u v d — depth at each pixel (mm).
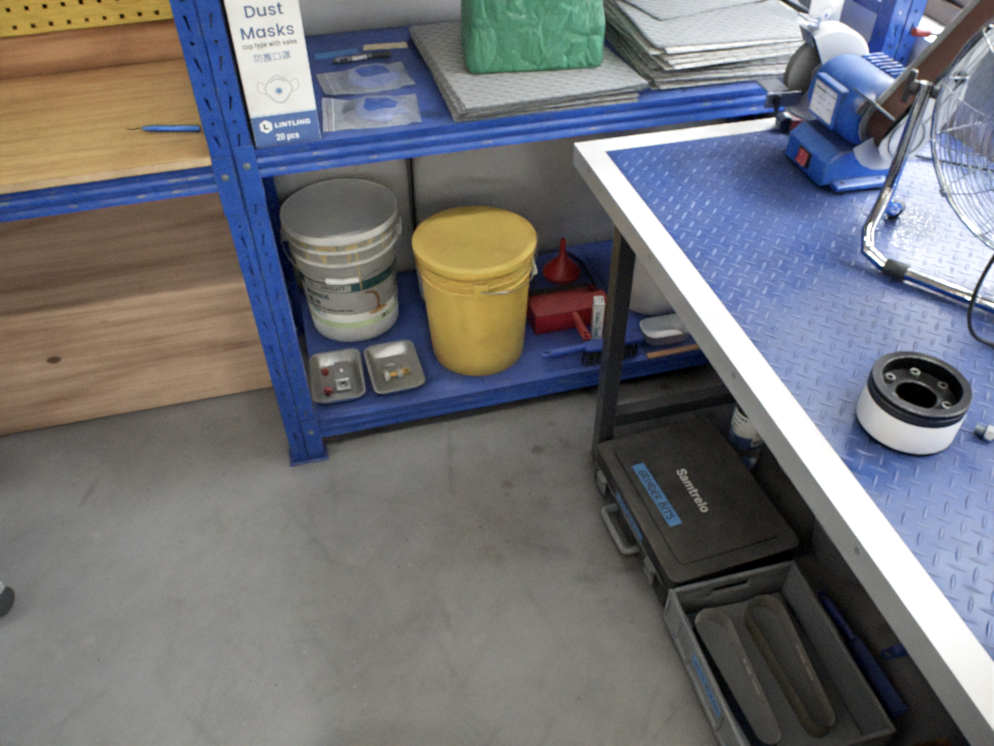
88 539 1968
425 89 1759
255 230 1668
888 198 1307
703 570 1759
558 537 1968
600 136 2443
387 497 2063
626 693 1674
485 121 1642
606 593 1851
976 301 1233
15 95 1763
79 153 1553
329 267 2096
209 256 2203
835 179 1510
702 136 1683
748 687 1666
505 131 1669
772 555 1793
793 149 1581
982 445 1036
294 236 2062
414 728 1622
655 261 1362
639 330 2334
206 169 1554
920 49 1787
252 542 1961
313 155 1593
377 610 1822
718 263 1342
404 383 2172
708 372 2407
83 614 1814
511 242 2027
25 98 1750
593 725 1624
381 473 2122
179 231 2164
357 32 2024
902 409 984
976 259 1349
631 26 1819
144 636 1774
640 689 1680
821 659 1704
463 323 2055
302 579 1883
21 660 1730
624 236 1481
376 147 1617
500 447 2188
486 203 2494
